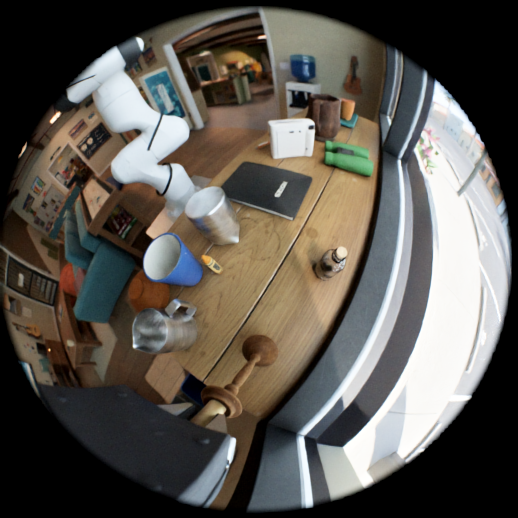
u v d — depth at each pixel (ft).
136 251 4.262
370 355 0.646
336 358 0.686
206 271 1.064
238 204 1.227
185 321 0.835
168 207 1.788
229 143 6.713
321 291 0.910
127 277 4.145
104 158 9.870
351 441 0.457
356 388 0.585
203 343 0.895
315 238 1.034
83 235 2.624
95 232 2.621
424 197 1.079
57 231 5.260
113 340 3.950
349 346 0.696
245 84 8.374
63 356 3.114
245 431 0.724
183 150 7.327
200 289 1.025
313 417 0.561
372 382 0.668
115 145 10.106
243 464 0.293
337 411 0.547
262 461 0.259
